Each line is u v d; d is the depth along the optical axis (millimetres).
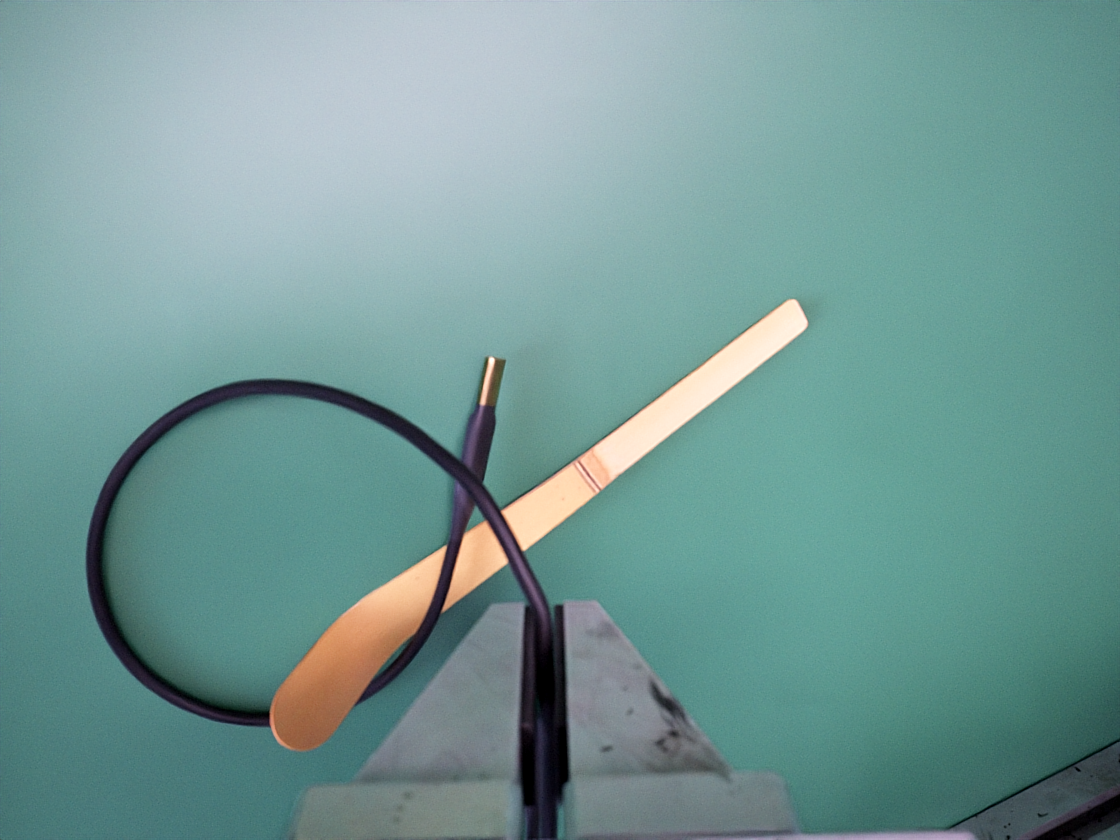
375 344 200
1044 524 246
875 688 250
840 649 244
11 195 179
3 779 209
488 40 188
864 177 211
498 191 196
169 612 206
